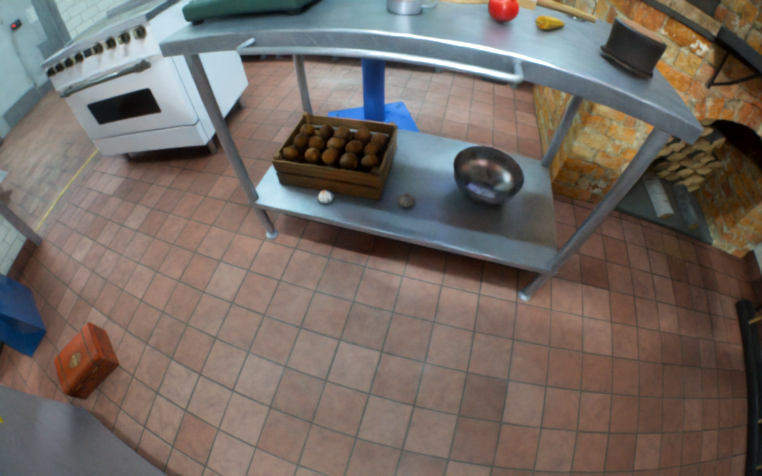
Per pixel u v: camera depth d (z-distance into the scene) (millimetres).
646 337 1007
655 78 444
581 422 854
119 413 826
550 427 858
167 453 776
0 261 952
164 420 844
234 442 833
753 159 909
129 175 1549
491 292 1151
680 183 1440
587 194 1366
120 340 995
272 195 1093
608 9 825
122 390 881
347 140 1173
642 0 579
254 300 1129
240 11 512
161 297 1118
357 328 1076
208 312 1093
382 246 1267
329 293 1151
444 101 1874
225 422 869
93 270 1175
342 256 1240
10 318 747
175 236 1292
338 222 1029
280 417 895
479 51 424
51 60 809
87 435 544
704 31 527
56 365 771
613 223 1343
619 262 1216
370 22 470
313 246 1267
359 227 1020
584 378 944
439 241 984
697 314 1038
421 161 1189
